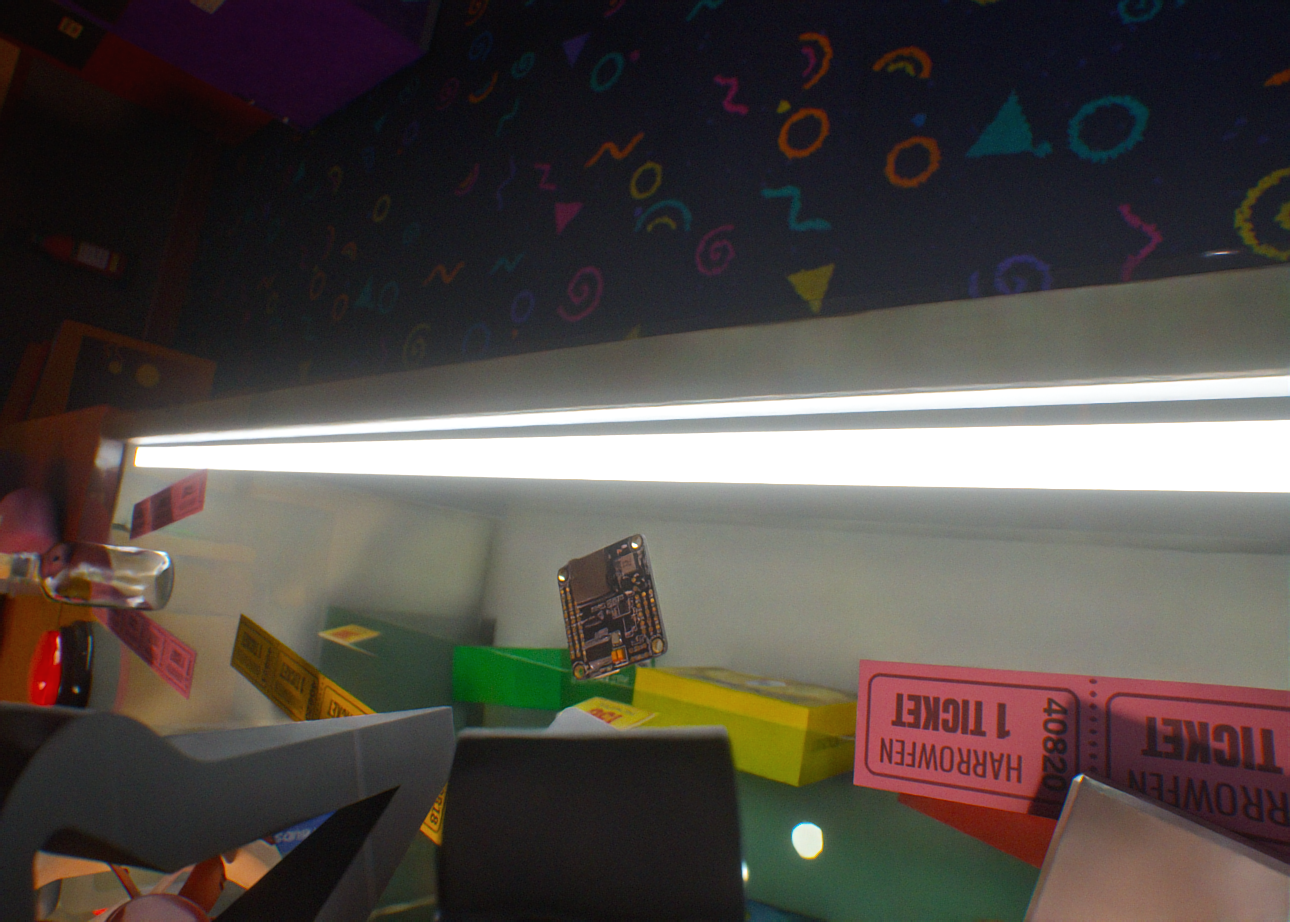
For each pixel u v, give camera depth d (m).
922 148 1.195
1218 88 0.926
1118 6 1.028
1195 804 0.129
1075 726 0.144
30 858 0.052
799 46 1.402
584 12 1.881
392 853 0.101
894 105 1.243
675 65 1.616
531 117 1.928
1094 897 0.128
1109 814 0.129
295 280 2.699
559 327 1.680
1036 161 1.068
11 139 3.032
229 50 2.366
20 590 0.809
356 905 0.092
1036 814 0.145
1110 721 0.140
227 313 3.122
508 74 2.049
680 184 1.531
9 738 0.055
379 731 0.101
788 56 1.415
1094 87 1.030
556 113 1.860
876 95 1.270
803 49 1.394
